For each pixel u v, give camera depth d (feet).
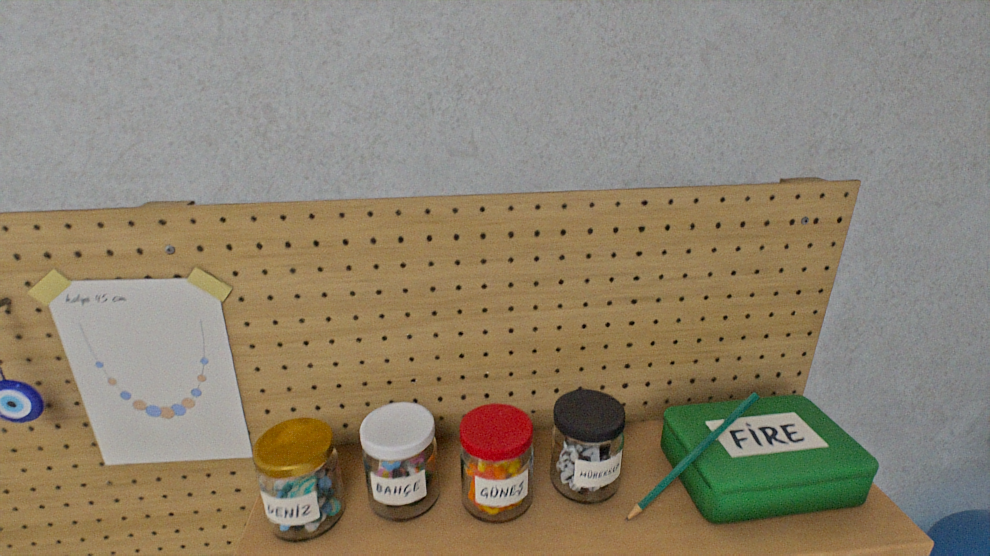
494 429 1.520
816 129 1.670
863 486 1.546
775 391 1.985
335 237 1.572
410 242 1.602
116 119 1.454
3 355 1.616
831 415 2.170
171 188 1.543
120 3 1.347
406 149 1.566
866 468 1.518
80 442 1.768
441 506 1.615
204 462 1.852
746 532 1.515
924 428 2.254
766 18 1.520
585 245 1.665
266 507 1.468
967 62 1.632
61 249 1.504
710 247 1.712
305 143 1.530
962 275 1.953
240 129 1.497
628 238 1.670
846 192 1.681
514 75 1.513
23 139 1.451
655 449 1.832
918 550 1.482
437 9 1.426
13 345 1.606
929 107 1.678
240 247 1.555
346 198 1.607
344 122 1.518
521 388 1.862
